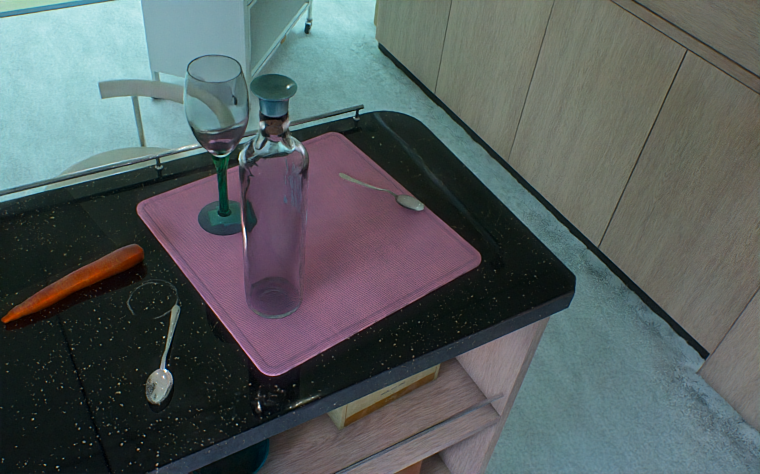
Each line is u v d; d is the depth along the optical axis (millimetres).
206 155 1050
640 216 2194
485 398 1151
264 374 785
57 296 818
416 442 1082
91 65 2989
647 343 2187
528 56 2420
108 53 3068
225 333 820
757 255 1878
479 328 863
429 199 1027
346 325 841
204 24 2579
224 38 2597
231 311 839
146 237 918
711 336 2091
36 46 3053
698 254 2044
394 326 852
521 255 961
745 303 1955
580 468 1857
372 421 1101
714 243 1985
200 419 738
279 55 3193
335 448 1062
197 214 952
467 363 1175
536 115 2473
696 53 1855
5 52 2996
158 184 993
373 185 1031
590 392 2034
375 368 806
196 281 867
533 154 2549
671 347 2184
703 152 1929
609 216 2310
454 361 1199
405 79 3145
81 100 2805
